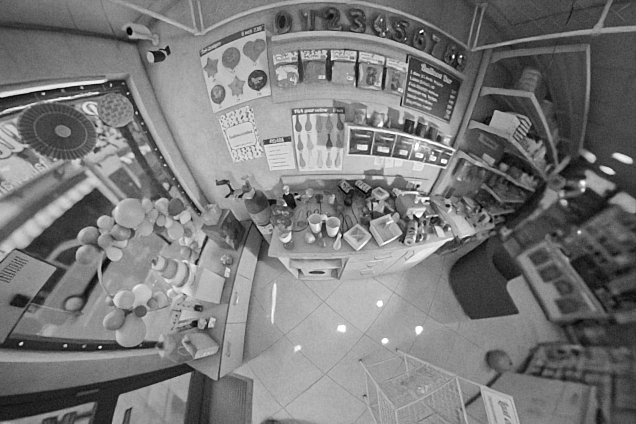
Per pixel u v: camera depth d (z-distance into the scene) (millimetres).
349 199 900
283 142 782
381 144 702
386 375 498
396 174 978
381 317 983
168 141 514
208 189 1022
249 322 917
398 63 342
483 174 717
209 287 656
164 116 396
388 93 516
